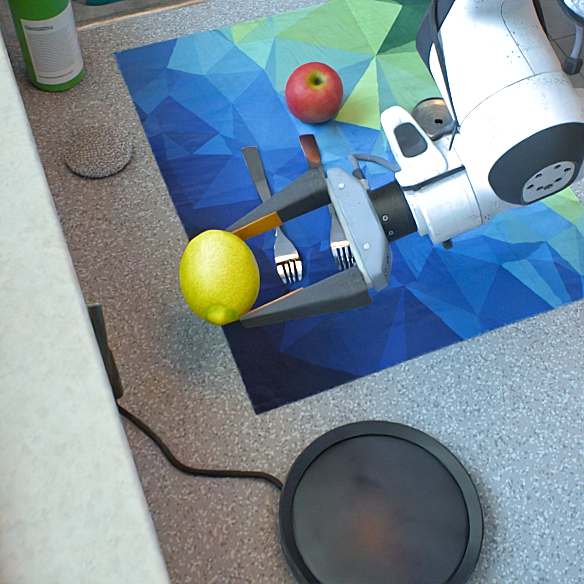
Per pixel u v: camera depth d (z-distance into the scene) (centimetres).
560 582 77.3
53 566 55.3
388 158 104.5
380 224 80.7
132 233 97.6
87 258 95.6
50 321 65.3
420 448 82.6
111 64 112.5
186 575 77.0
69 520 57.0
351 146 105.4
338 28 117.1
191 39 115.2
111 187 101.2
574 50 70.7
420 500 79.6
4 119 76.5
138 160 103.6
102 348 72.5
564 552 78.8
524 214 100.1
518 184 71.0
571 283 95.0
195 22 117.3
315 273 94.9
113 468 59.0
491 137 69.9
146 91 109.8
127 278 94.2
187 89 110.2
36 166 73.7
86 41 114.8
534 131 68.1
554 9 261.5
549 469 83.2
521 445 84.5
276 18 118.0
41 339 64.4
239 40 115.4
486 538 79.4
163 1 119.2
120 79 111.0
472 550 76.8
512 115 68.8
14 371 62.9
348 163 103.8
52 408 61.3
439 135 82.7
